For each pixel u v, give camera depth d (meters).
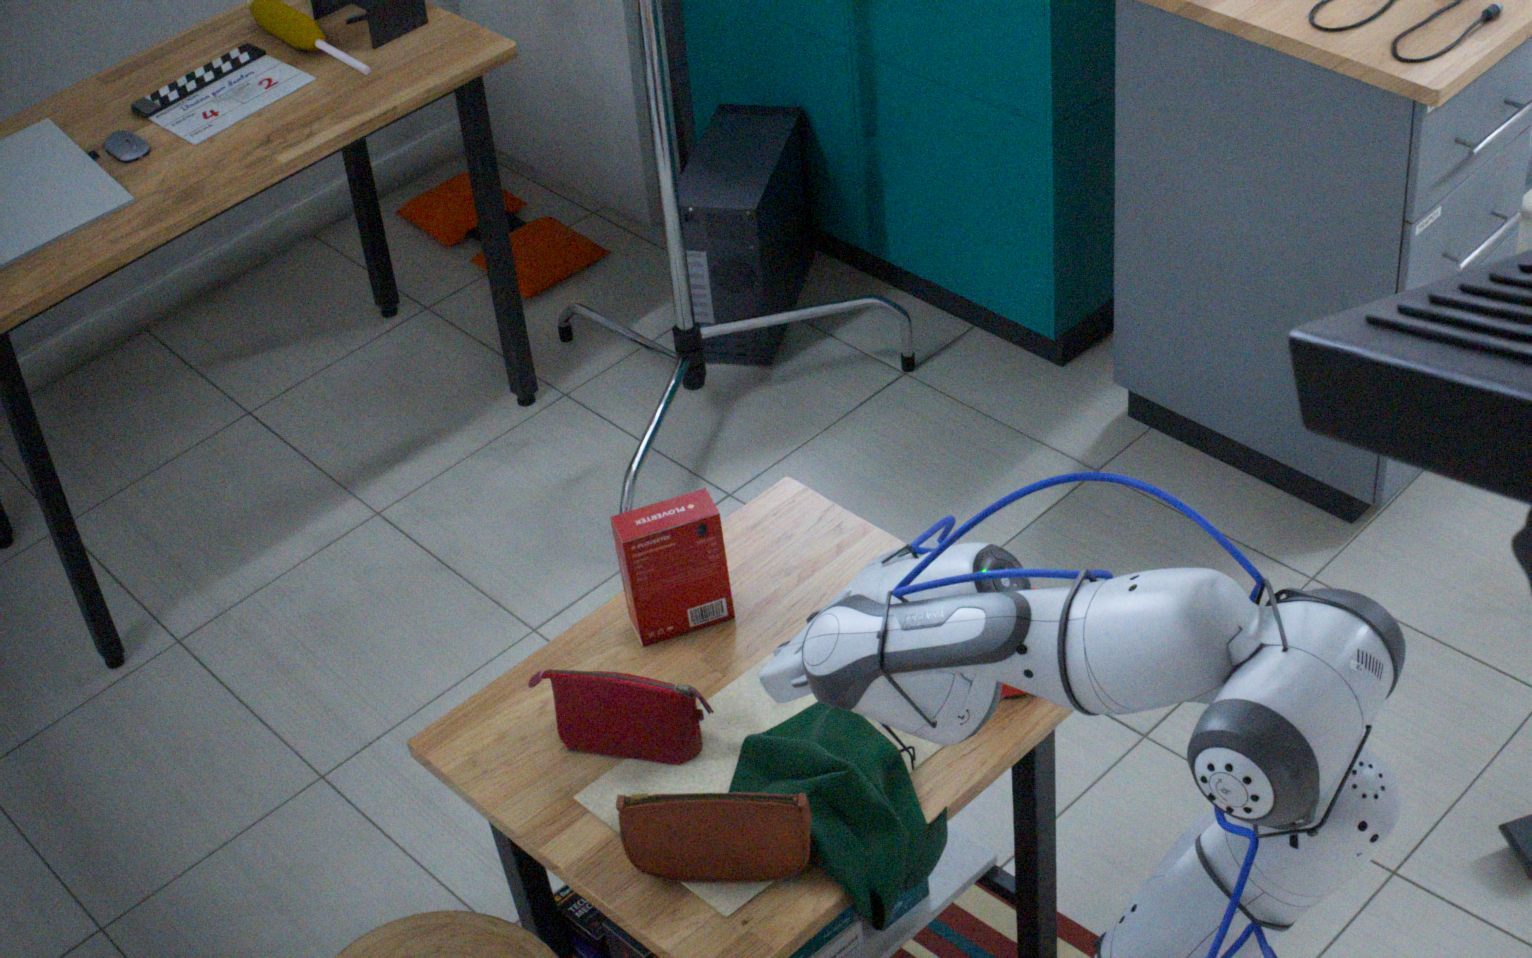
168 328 4.027
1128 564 3.413
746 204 3.691
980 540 3.471
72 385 3.864
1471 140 3.150
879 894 2.112
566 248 4.138
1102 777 3.022
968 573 1.701
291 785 2.997
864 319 4.008
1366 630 1.558
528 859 2.384
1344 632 1.547
